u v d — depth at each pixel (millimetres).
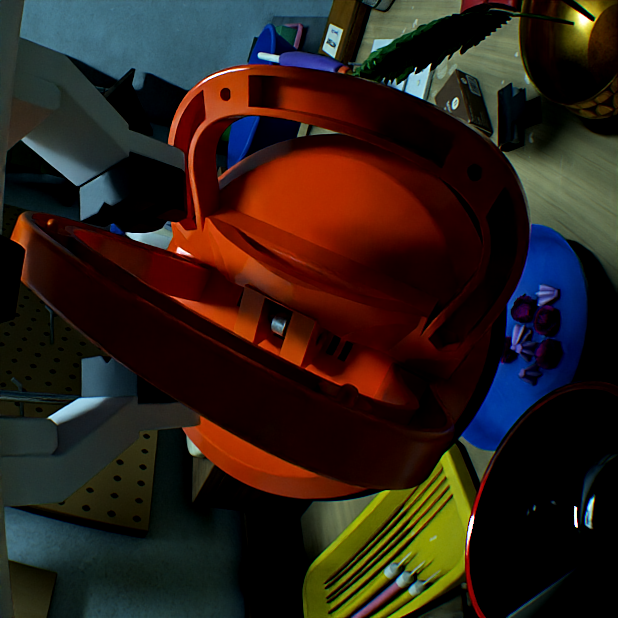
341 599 346
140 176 103
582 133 240
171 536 481
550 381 221
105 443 79
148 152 106
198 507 527
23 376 639
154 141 109
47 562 418
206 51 2150
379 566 322
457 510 266
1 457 67
